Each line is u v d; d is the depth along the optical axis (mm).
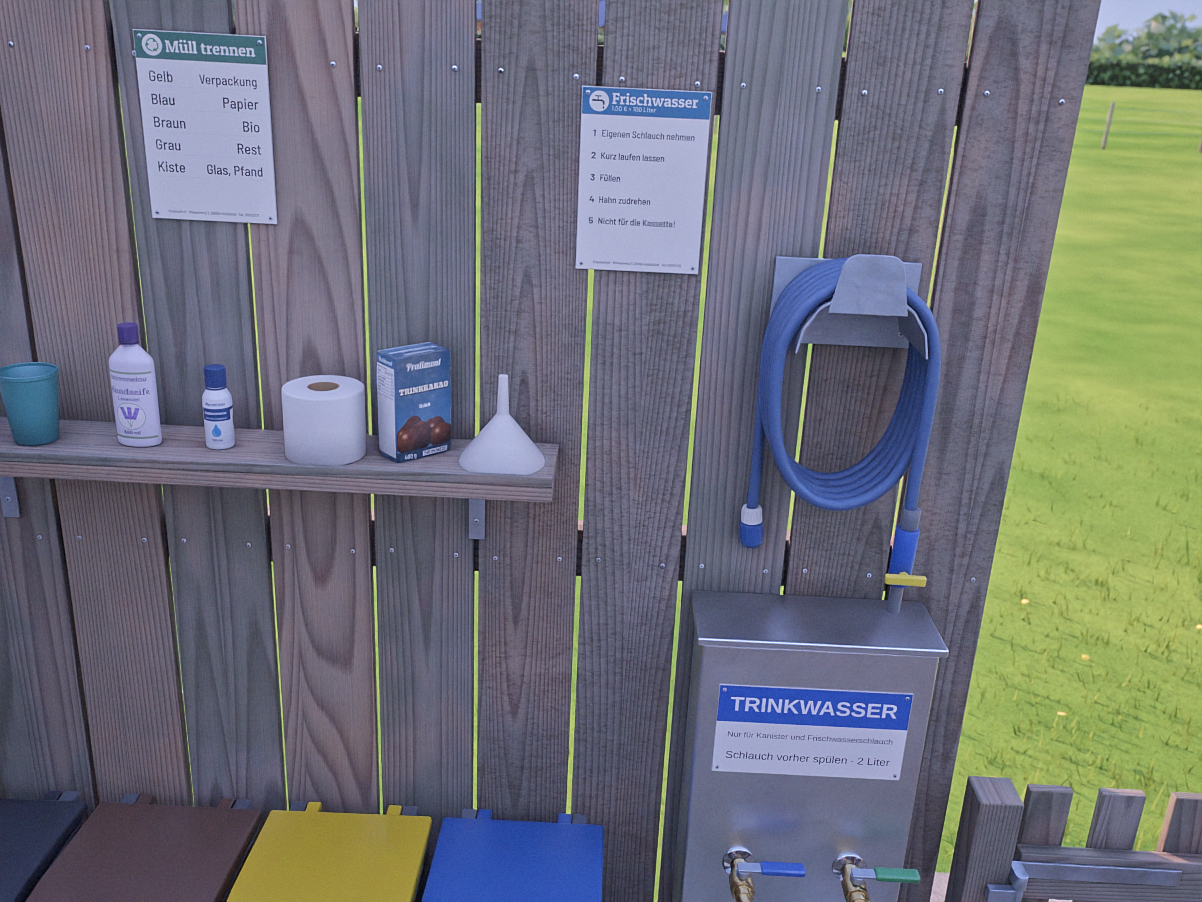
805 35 1421
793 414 1602
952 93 1444
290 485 1467
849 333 1552
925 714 1609
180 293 1554
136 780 1847
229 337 1576
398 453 1511
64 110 1469
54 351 1587
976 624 1719
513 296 1548
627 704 1782
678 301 1547
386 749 1819
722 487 1645
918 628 1619
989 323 1550
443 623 1735
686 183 1485
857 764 1639
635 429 1615
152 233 1525
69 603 1741
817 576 1695
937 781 1823
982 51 1425
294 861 1652
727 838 1693
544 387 1594
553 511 1663
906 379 1550
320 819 1751
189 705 1795
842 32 1419
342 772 1837
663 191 1489
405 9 1419
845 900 1731
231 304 1559
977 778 1801
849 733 1620
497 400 1511
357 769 1834
